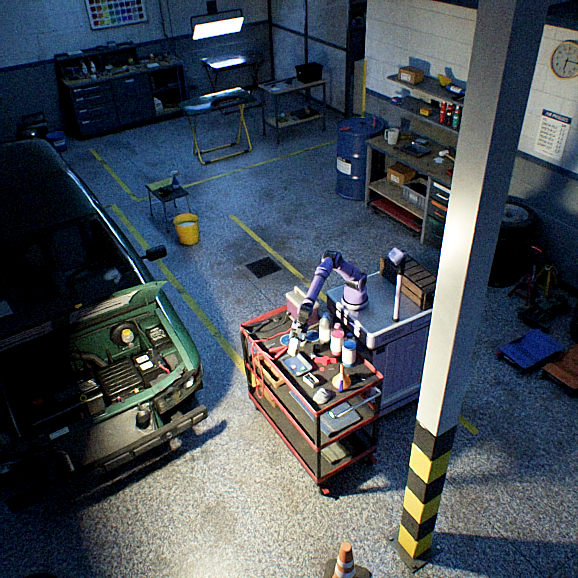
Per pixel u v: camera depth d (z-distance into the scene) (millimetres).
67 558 3585
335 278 5858
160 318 4105
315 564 3500
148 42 9308
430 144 6329
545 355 4767
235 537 3657
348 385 3515
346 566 3161
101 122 9001
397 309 3792
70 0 8400
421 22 5937
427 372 2639
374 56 6739
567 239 5347
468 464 4031
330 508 3796
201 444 4250
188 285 5850
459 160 2001
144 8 8976
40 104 8882
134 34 9127
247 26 10101
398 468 4025
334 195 7288
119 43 9049
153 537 3677
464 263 2165
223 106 7910
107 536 3693
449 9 5574
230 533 3680
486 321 5243
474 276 2211
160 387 3738
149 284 3539
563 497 3801
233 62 9334
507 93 1770
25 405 3653
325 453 3900
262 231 6646
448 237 2190
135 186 7687
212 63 9301
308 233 6575
